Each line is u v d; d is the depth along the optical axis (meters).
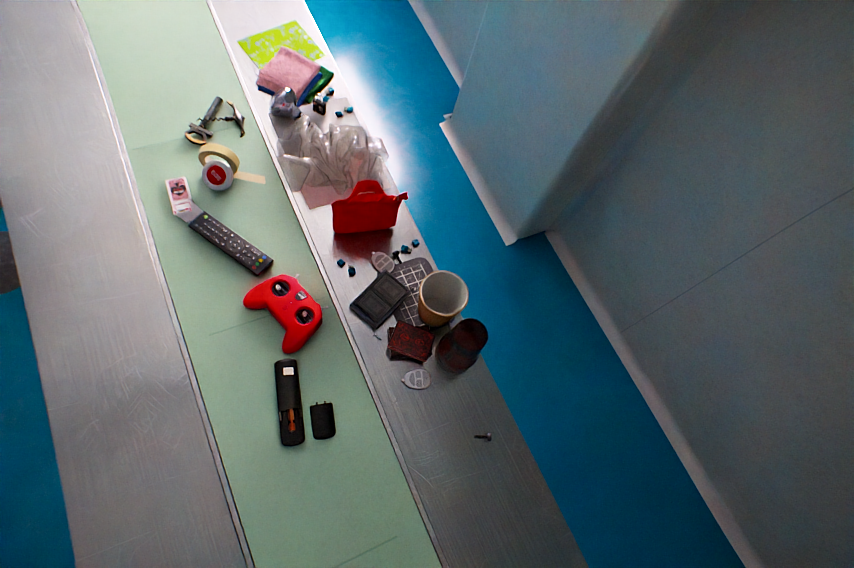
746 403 1.602
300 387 1.031
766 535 1.712
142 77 1.271
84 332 1.011
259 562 0.901
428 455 1.019
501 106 1.945
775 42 1.208
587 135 1.592
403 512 0.969
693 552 1.783
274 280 1.073
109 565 0.868
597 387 1.971
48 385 0.963
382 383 1.061
